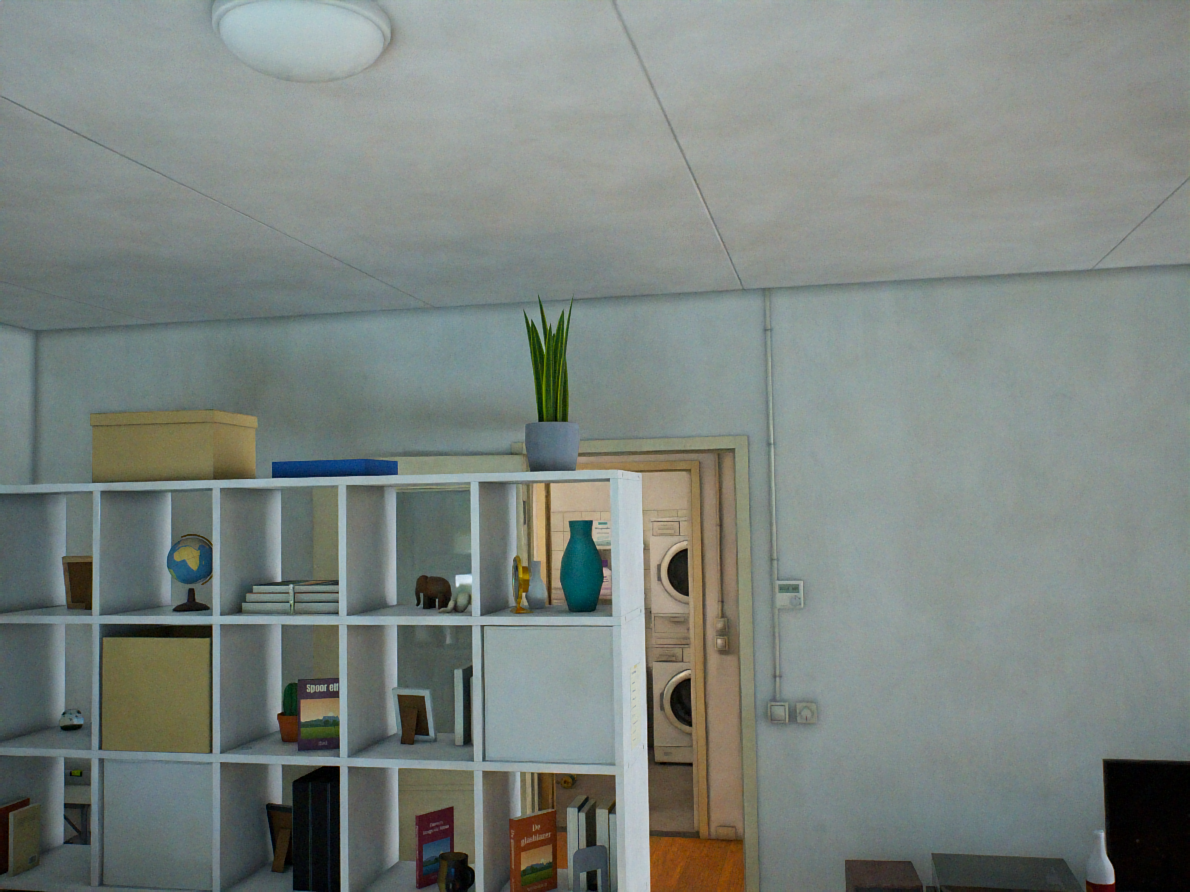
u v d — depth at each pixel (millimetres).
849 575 4100
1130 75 2158
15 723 3369
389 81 2119
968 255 3708
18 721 3381
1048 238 3488
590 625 2934
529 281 3999
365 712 3126
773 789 4118
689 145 2527
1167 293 3923
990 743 3970
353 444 4532
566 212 3079
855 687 4076
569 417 4350
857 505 4107
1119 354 3945
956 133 2478
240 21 1749
